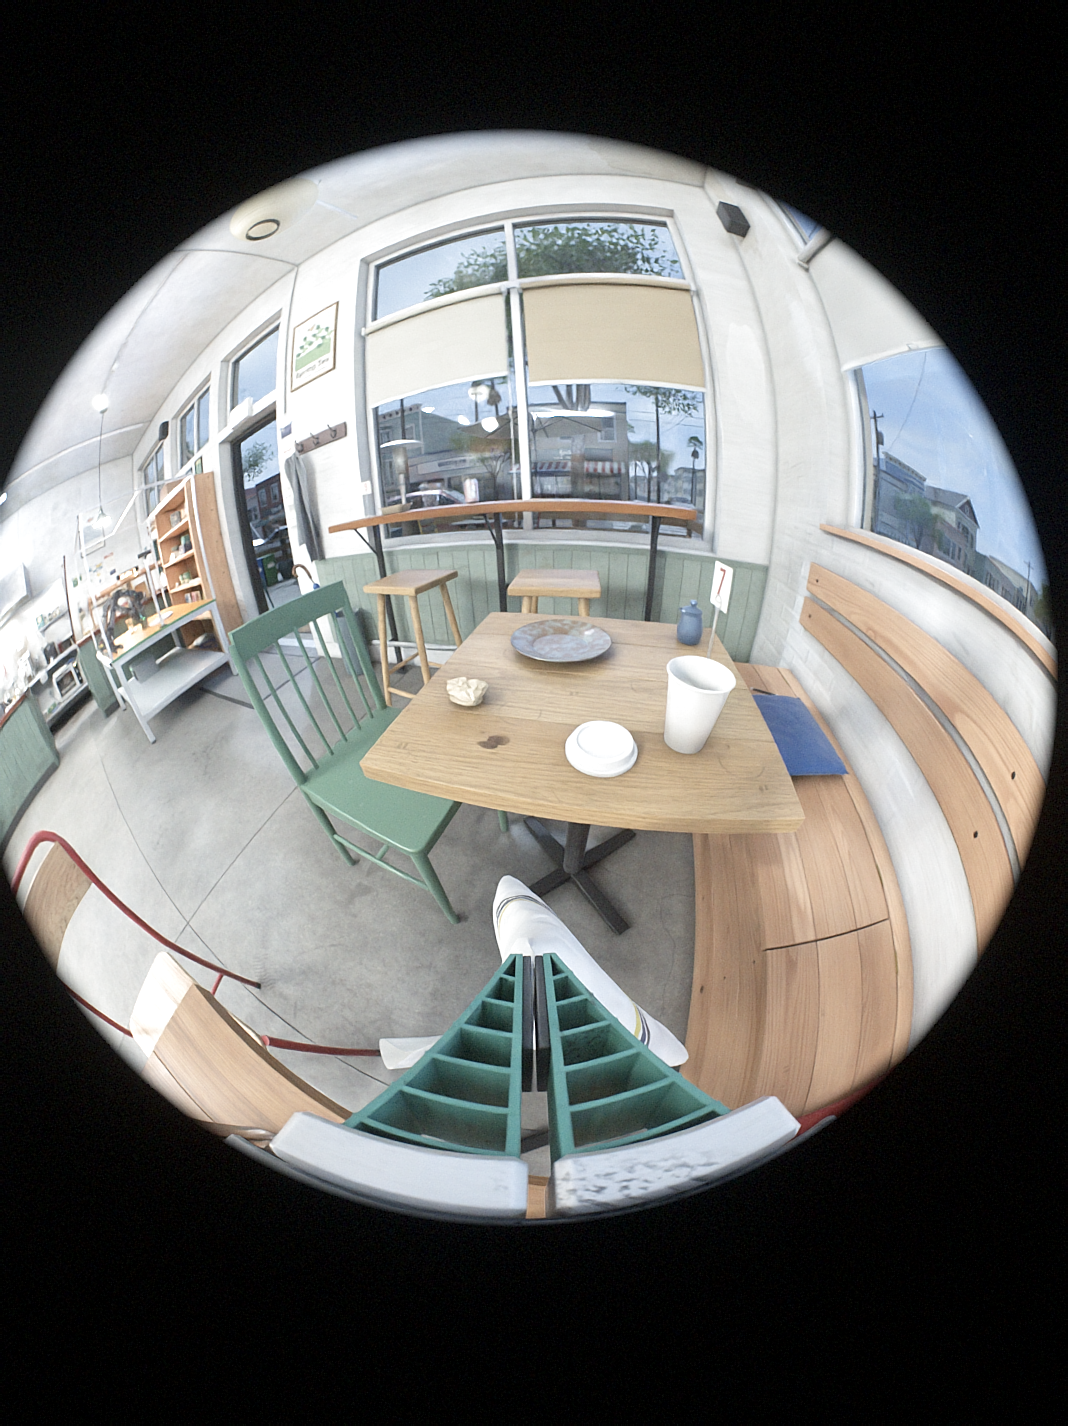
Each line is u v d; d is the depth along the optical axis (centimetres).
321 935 75.6
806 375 57.4
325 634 242.4
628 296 87.3
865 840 43.8
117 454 165.7
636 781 38.9
